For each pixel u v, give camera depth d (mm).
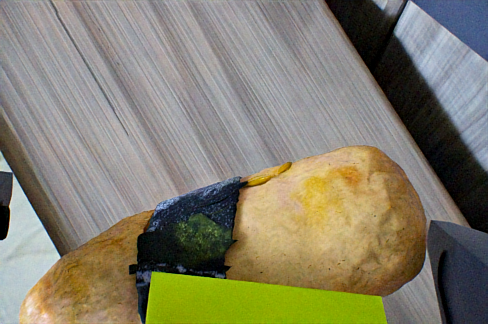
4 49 336
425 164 333
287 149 332
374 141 333
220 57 337
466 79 318
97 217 326
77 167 329
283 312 134
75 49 336
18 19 338
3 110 332
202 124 333
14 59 335
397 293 324
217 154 331
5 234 198
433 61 334
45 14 338
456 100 333
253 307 134
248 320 132
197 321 130
